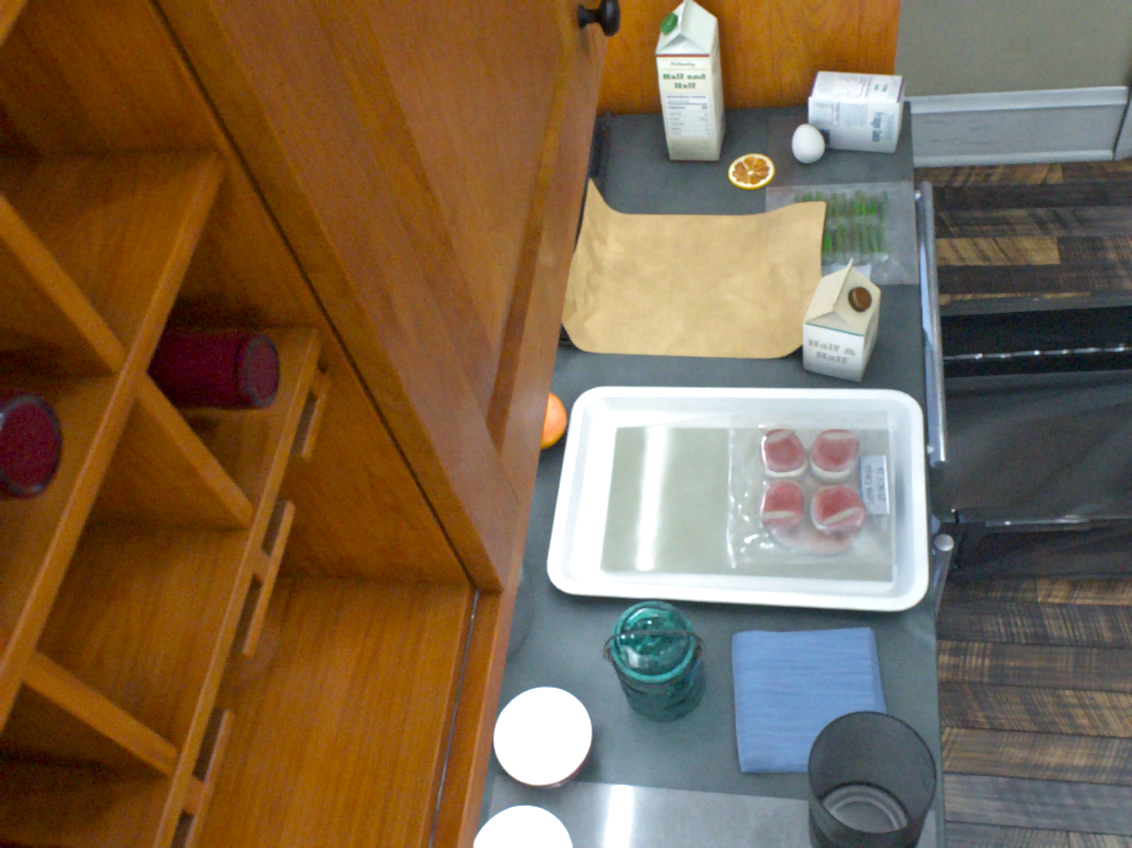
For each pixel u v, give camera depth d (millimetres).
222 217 448
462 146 627
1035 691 2032
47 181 422
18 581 324
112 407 356
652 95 1670
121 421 360
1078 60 2490
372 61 504
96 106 406
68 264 395
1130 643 2049
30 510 337
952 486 2258
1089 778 1936
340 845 638
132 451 404
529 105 771
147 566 446
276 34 408
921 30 2478
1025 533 2001
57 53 387
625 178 1629
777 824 1103
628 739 1178
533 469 799
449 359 606
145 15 369
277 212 446
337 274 474
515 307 763
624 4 1545
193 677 415
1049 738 1984
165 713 409
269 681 703
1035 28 2437
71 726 355
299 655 709
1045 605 2115
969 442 2305
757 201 1560
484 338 676
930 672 1161
